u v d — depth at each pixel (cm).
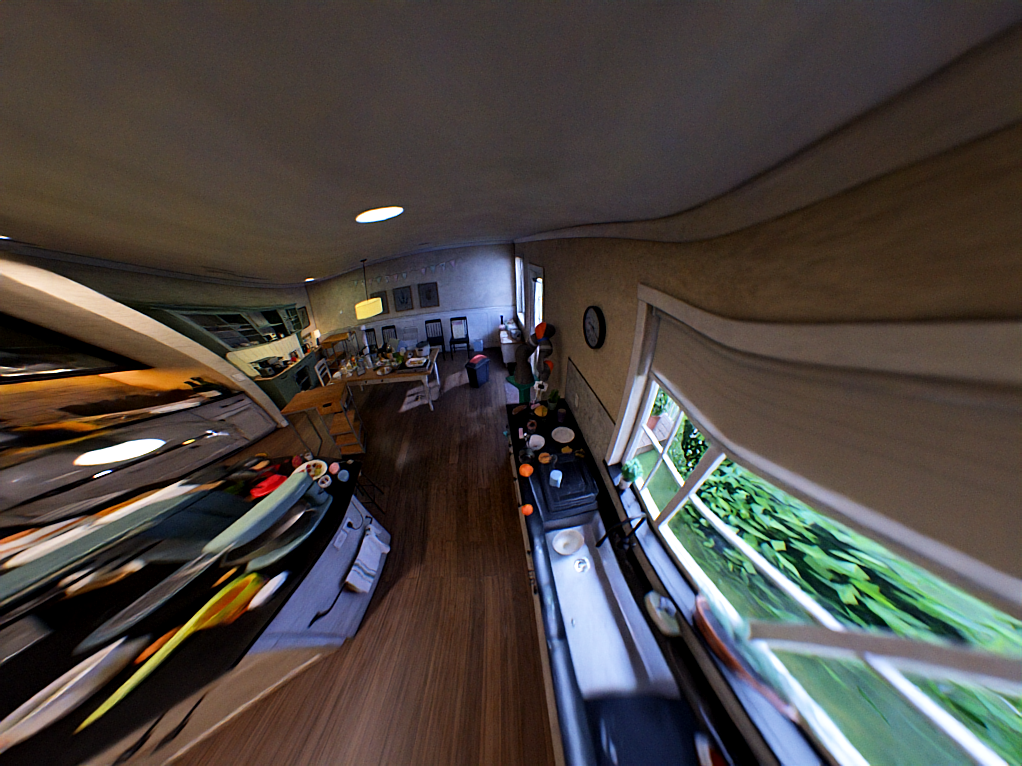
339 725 121.8
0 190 77.8
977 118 36.9
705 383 70.2
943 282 36.8
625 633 94.1
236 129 27.4
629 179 36.3
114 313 239.6
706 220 53.8
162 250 130.1
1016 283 35.1
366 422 364.0
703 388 71.4
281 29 18.4
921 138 38.3
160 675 93.4
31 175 59.8
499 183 46.0
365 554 133.1
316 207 41.9
